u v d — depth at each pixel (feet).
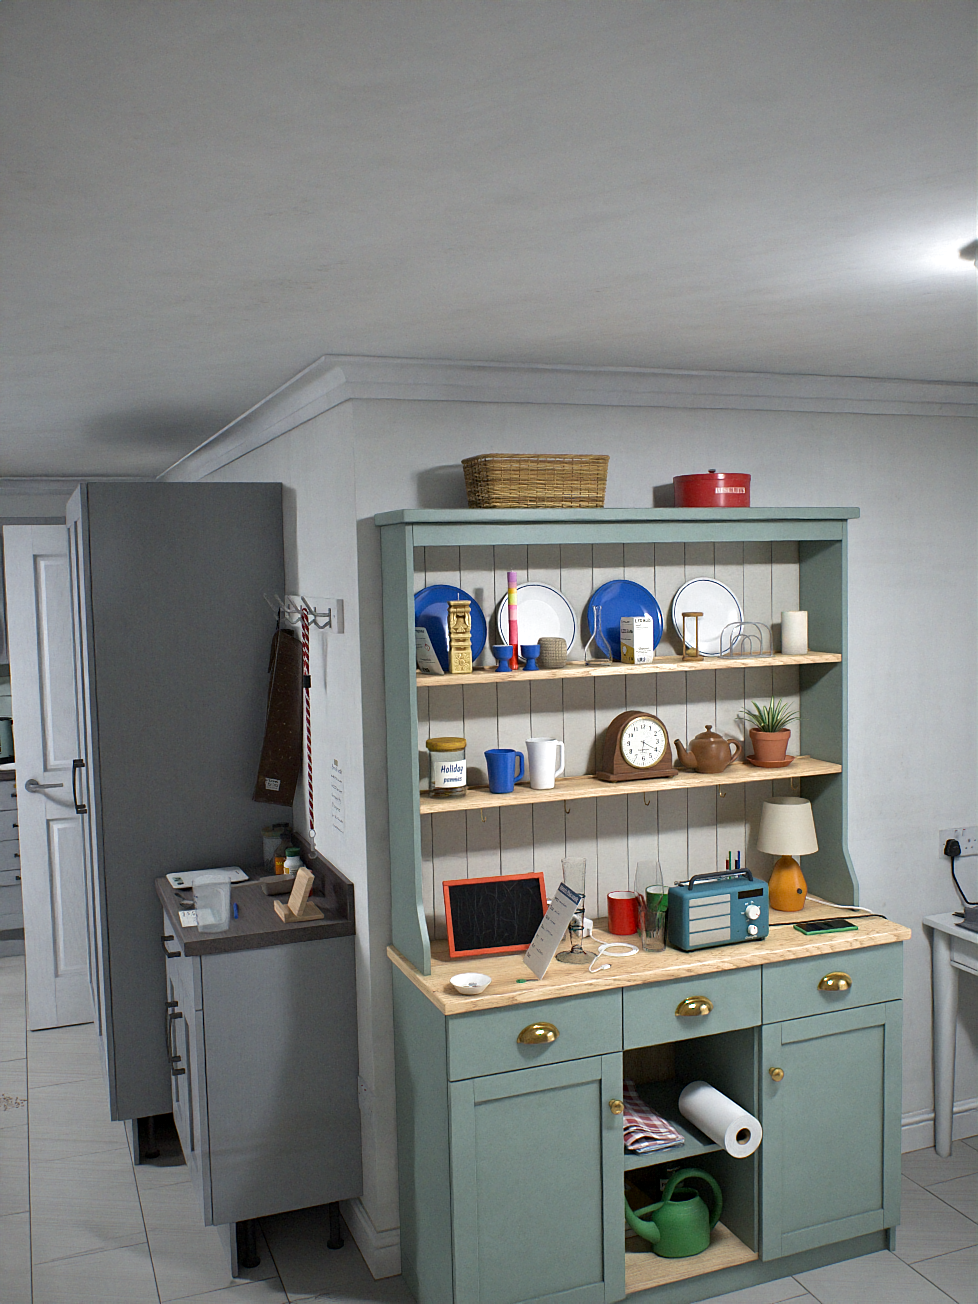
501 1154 9.030
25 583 15.663
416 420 9.976
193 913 10.812
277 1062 10.352
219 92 4.185
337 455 10.298
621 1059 9.318
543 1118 9.137
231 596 12.350
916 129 4.692
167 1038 11.249
